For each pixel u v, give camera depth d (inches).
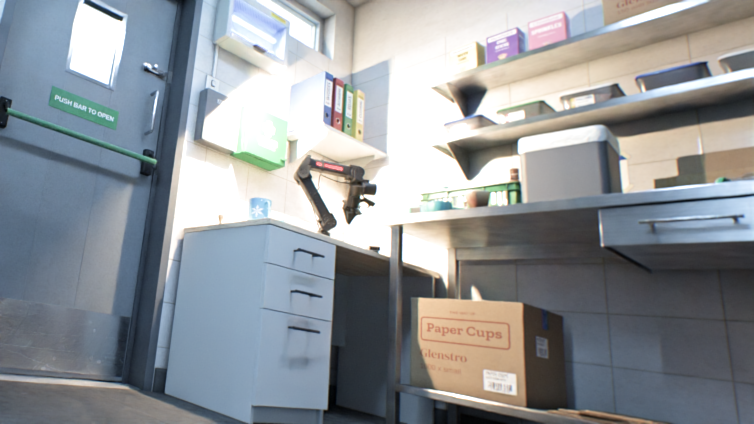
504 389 68.48
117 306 89.97
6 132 82.93
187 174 95.32
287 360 72.48
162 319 88.06
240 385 71.11
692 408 66.35
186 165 95.47
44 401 61.42
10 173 82.40
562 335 75.82
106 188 91.86
